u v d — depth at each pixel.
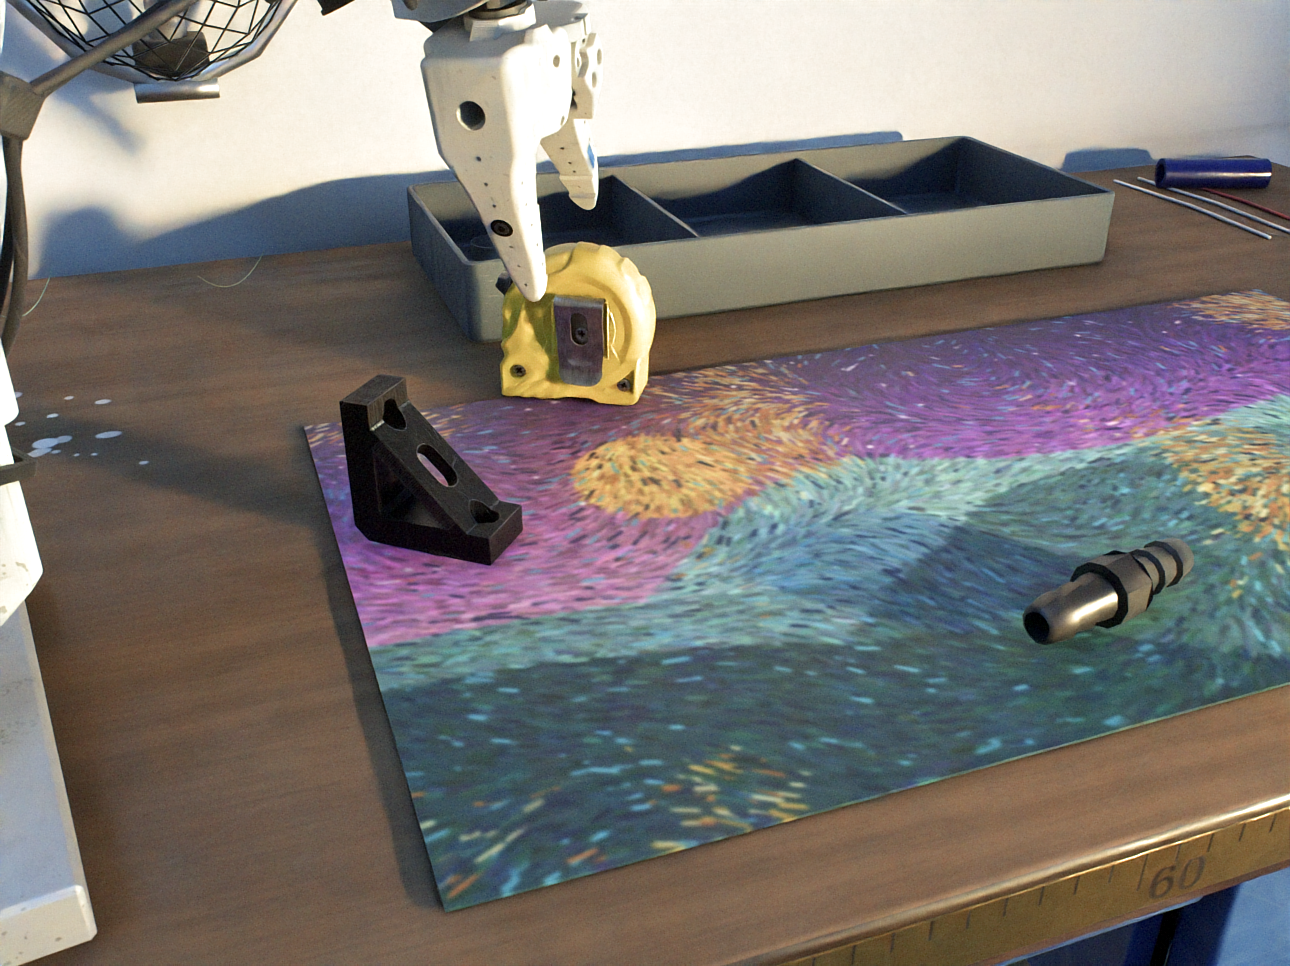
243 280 0.666
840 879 0.288
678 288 0.605
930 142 0.787
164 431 0.500
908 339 0.590
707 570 0.405
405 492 0.426
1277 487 0.454
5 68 0.640
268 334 0.596
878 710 0.340
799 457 0.477
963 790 0.314
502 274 0.513
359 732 0.334
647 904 0.281
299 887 0.285
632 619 0.380
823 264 0.628
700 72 0.770
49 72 0.262
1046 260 0.675
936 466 0.470
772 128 0.803
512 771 0.318
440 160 0.738
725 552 0.415
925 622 0.378
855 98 0.813
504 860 0.291
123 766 0.322
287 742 0.331
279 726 0.337
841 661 0.360
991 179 0.774
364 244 0.745
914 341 0.583
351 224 0.737
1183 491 0.452
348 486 0.456
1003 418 0.508
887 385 0.538
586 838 0.297
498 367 0.560
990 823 0.304
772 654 0.363
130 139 0.675
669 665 0.359
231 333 0.597
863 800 0.310
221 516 0.439
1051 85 0.860
